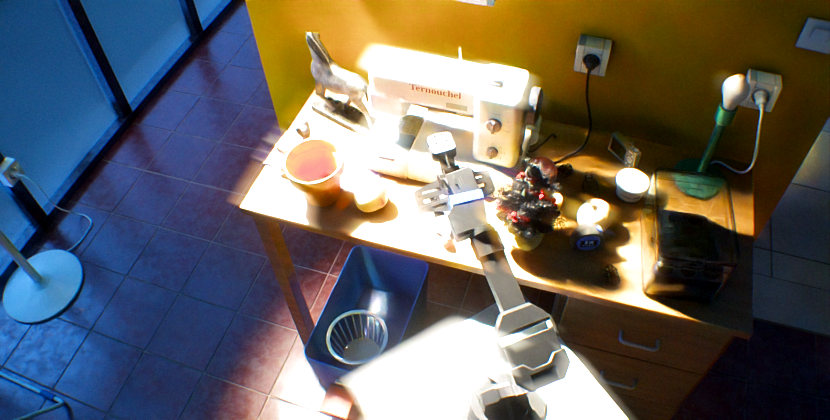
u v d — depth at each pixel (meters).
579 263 1.410
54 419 2.001
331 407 1.849
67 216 2.564
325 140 1.496
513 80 1.364
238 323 2.218
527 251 1.437
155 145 2.805
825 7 1.239
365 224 1.504
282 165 1.582
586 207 1.420
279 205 1.552
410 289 2.196
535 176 1.287
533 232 1.345
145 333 2.203
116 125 2.839
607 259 1.413
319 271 2.345
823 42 1.291
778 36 1.331
